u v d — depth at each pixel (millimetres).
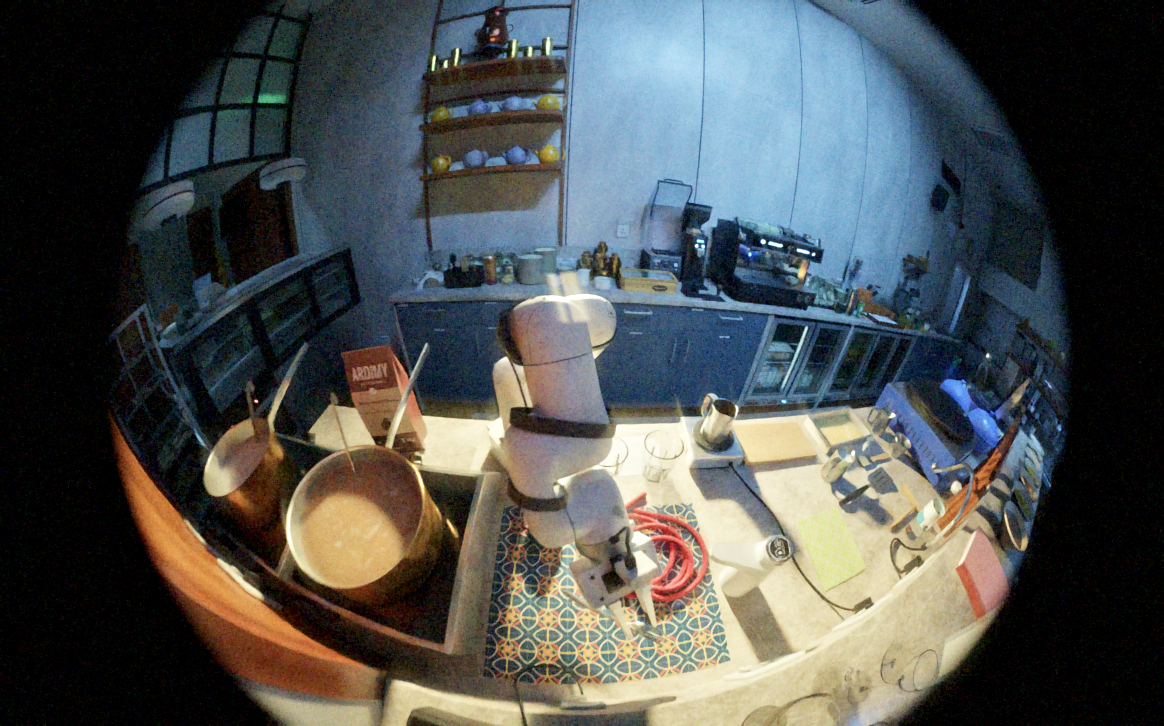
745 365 2016
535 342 293
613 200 1954
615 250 2139
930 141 1127
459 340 1832
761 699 146
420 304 1681
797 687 142
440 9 900
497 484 579
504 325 354
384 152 1580
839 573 375
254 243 2220
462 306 1707
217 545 144
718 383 2093
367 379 543
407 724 82
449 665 264
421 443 659
